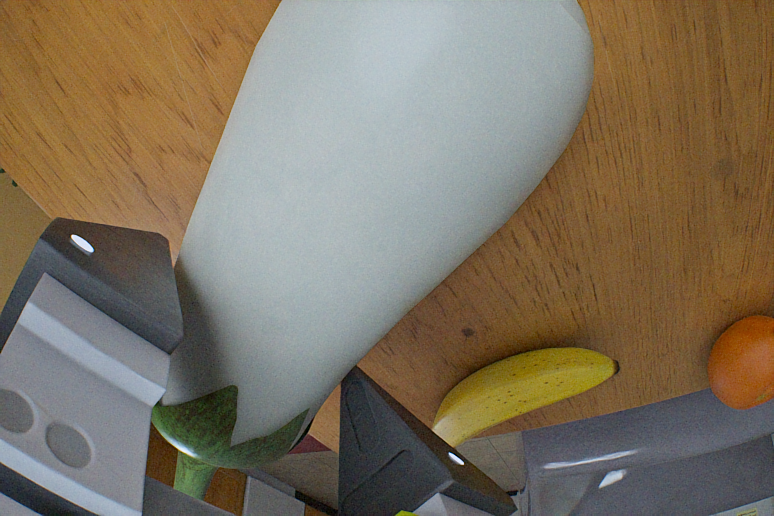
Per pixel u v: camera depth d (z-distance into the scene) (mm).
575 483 707
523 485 762
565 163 202
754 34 145
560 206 220
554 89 97
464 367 330
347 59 91
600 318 285
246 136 105
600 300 272
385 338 305
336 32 91
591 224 228
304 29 95
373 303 114
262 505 2744
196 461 136
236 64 173
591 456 594
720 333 299
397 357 322
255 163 103
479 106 92
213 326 114
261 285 108
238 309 111
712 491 978
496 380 304
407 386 352
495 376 308
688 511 994
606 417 616
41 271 63
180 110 187
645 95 174
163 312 74
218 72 175
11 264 382
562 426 627
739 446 1004
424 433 127
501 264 251
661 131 185
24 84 172
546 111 98
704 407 579
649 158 196
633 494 1010
